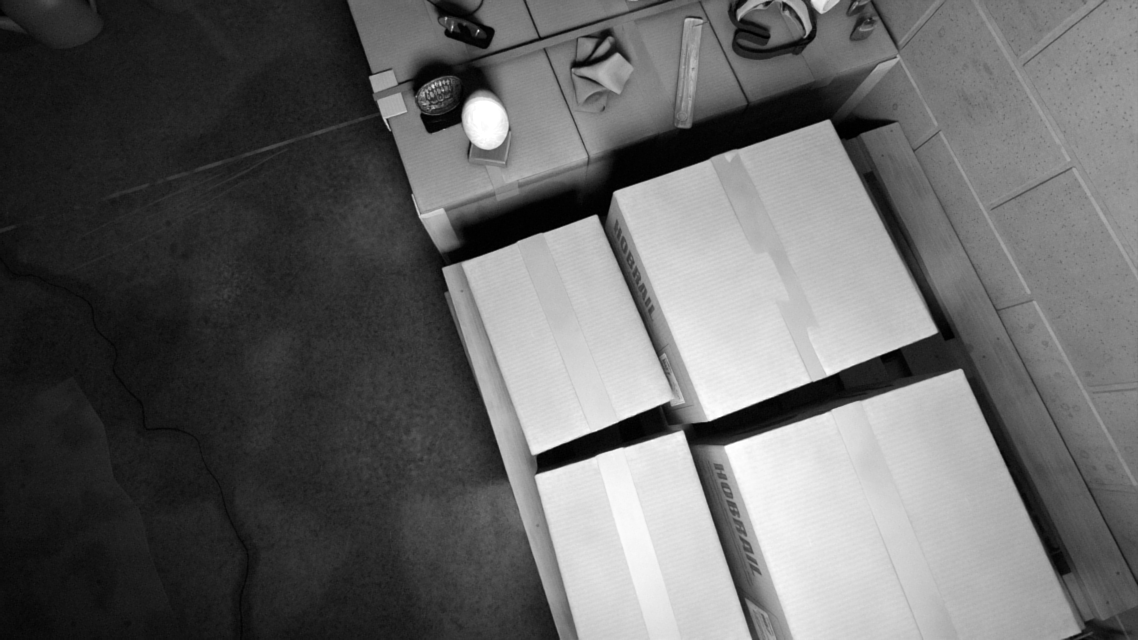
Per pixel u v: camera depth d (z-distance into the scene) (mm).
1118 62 863
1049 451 1157
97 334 1674
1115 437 1076
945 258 1240
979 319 1212
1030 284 1137
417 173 1110
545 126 1138
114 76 1853
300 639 1517
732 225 923
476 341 1174
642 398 960
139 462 1601
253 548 1561
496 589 1555
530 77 1161
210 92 1850
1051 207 1038
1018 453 1156
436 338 1698
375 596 1544
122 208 1759
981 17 1042
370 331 1697
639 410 956
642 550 908
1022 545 829
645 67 1172
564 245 1014
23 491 1577
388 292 1724
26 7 1711
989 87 1073
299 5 1927
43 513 1566
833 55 1191
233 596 1535
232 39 1893
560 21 1191
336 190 1789
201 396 1644
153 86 1849
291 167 1802
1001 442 1288
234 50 1885
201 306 1700
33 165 1781
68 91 1838
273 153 1811
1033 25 961
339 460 1617
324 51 1893
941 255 1241
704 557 909
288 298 1712
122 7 1908
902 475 846
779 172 946
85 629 1508
